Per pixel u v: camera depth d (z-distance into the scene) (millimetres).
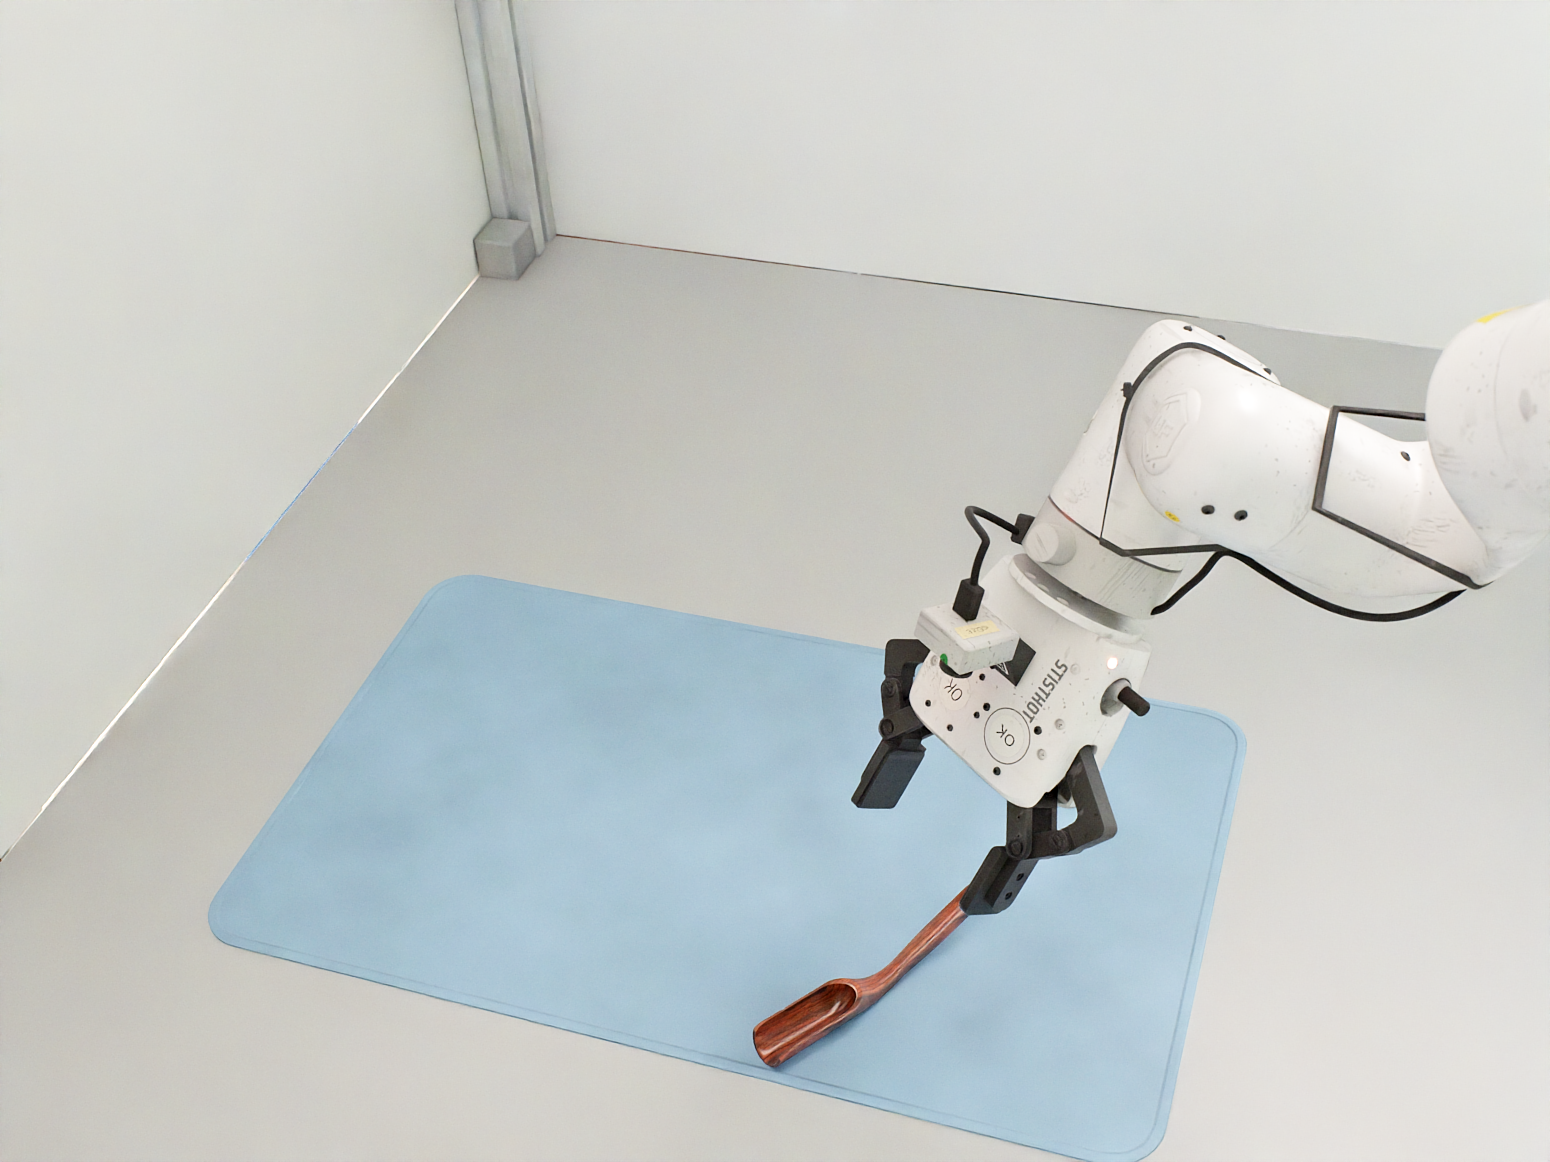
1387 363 1493
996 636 923
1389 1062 1019
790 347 1556
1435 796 1157
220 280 1303
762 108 1562
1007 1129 1000
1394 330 1507
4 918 1148
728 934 1106
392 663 1296
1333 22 1369
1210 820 1151
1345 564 870
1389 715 1210
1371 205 1448
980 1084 1021
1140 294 1560
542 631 1312
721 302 1612
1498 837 1131
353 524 1414
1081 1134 995
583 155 1648
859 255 1622
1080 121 1480
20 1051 1075
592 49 1578
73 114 1133
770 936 1104
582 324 1599
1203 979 1066
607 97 1603
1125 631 952
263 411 1380
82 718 1239
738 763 1208
